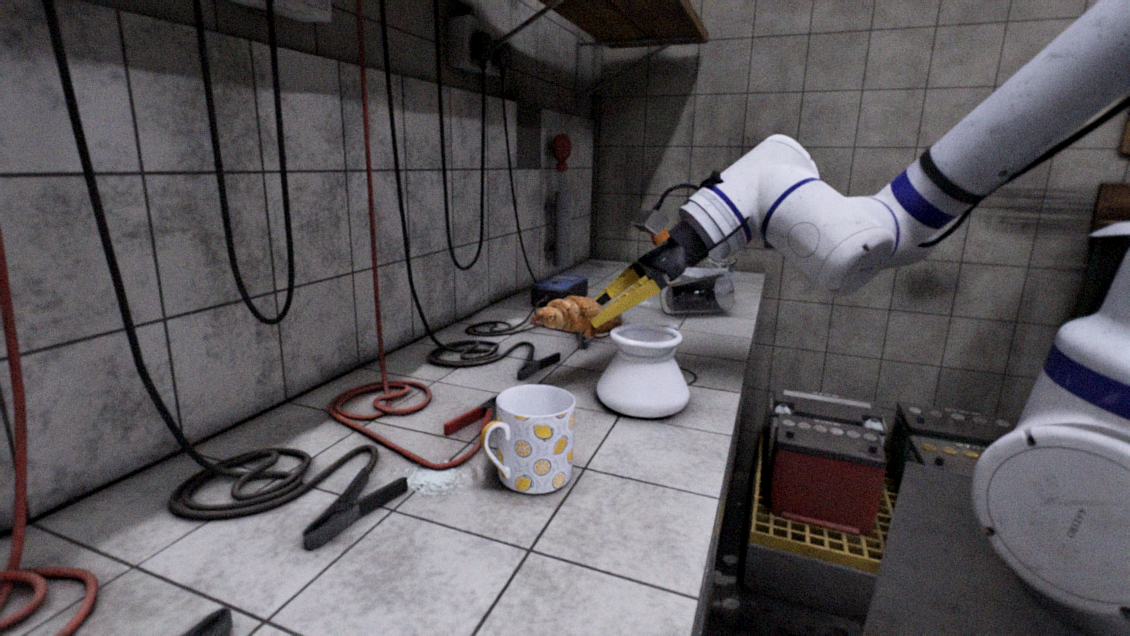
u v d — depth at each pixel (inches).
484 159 43.30
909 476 36.32
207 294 25.46
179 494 21.61
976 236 60.39
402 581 17.57
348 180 32.91
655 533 20.04
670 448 26.02
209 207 25.11
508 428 21.78
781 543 52.42
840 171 63.89
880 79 60.63
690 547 19.34
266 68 27.05
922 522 31.63
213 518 20.28
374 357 36.77
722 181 30.35
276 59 25.14
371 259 35.50
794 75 63.57
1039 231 58.28
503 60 43.80
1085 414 18.36
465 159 44.57
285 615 16.19
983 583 27.05
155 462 24.52
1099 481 17.97
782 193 28.66
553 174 61.72
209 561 18.29
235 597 16.82
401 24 36.49
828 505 53.43
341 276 33.27
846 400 64.46
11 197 18.63
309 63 29.39
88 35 20.17
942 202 27.47
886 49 59.86
